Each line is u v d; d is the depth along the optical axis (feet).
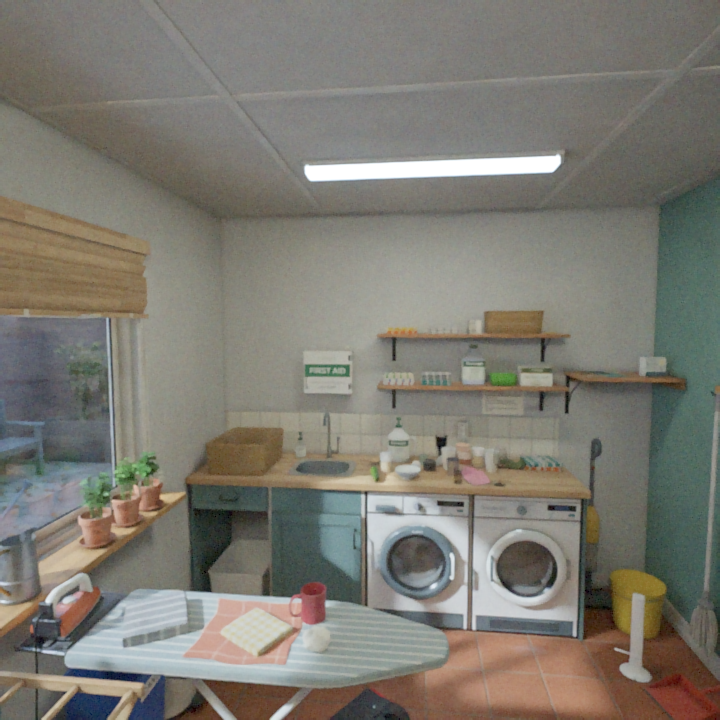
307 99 5.384
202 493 9.678
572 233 10.457
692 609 8.931
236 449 9.682
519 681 8.056
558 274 10.551
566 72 4.816
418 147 6.854
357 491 9.354
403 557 10.788
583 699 7.667
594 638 9.153
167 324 8.923
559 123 6.043
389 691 7.843
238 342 11.482
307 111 5.687
